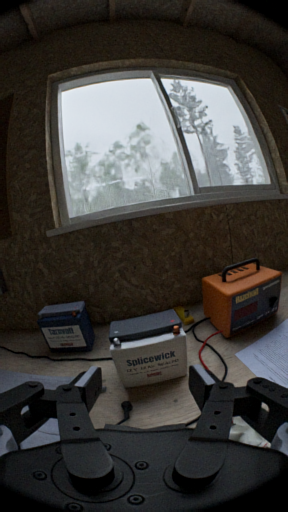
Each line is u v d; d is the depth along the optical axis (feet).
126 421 0.644
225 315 1.178
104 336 1.705
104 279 1.984
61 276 1.952
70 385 0.217
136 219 1.921
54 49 1.363
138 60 1.607
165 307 2.071
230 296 1.120
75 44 1.384
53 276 1.947
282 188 2.127
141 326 1.032
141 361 0.910
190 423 0.538
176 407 0.695
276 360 0.719
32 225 1.856
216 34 1.320
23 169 1.754
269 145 2.034
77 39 1.344
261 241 2.049
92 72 1.771
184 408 0.671
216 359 1.018
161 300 2.056
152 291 2.034
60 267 1.939
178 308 1.903
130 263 1.978
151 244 1.964
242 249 2.042
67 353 1.434
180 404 0.711
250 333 1.145
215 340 1.244
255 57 1.457
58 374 1.116
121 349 0.895
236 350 1.025
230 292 1.142
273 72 1.538
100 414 0.709
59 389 0.196
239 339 1.135
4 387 0.824
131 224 1.924
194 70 1.816
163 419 0.623
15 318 1.990
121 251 1.955
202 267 2.035
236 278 1.357
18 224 1.841
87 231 1.907
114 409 0.751
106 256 1.953
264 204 1.985
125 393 0.892
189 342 1.331
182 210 1.935
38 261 1.914
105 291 2.003
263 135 2.058
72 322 1.404
